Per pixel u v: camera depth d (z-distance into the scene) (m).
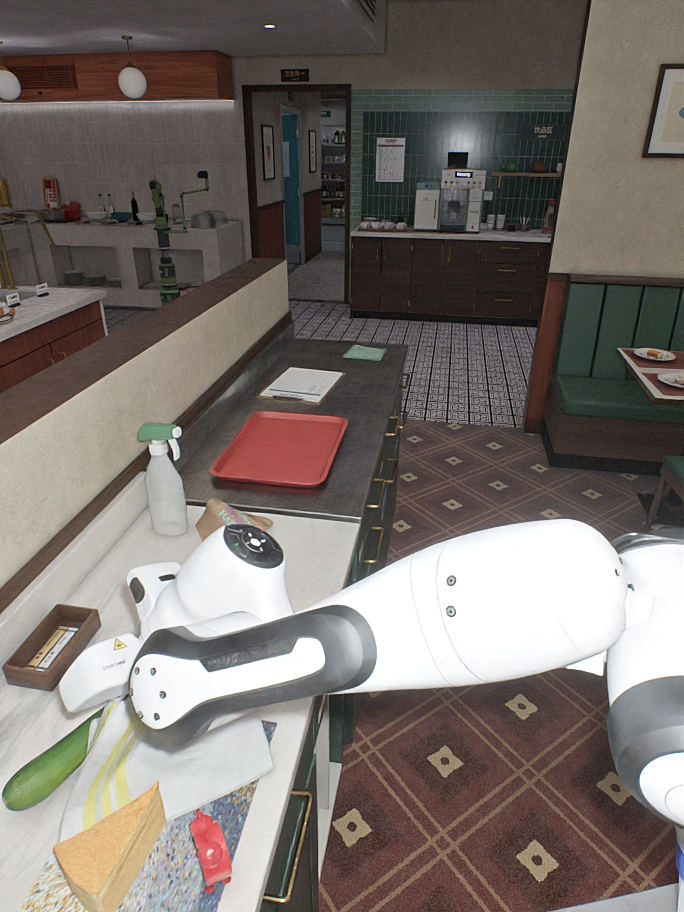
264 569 0.586
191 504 1.429
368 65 5.944
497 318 6.258
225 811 0.756
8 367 2.858
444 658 0.419
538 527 0.410
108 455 1.265
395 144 6.216
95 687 0.625
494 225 6.270
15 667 0.912
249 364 2.060
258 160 6.897
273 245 7.773
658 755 0.323
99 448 1.229
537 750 1.854
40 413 1.056
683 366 2.831
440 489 3.268
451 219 6.153
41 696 0.913
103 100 6.322
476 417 4.139
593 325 3.437
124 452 1.330
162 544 1.264
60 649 0.984
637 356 2.962
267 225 7.448
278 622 0.458
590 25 2.906
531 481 3.352
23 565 1.026
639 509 3.099
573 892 1.496
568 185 3.239
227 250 6.519
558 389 3.449
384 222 6.361
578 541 0.387
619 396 3.270
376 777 1.773
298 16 4.222
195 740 0.841
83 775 0.723
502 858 1.569
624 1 2.840
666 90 2.961
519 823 1.652
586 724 1.939
